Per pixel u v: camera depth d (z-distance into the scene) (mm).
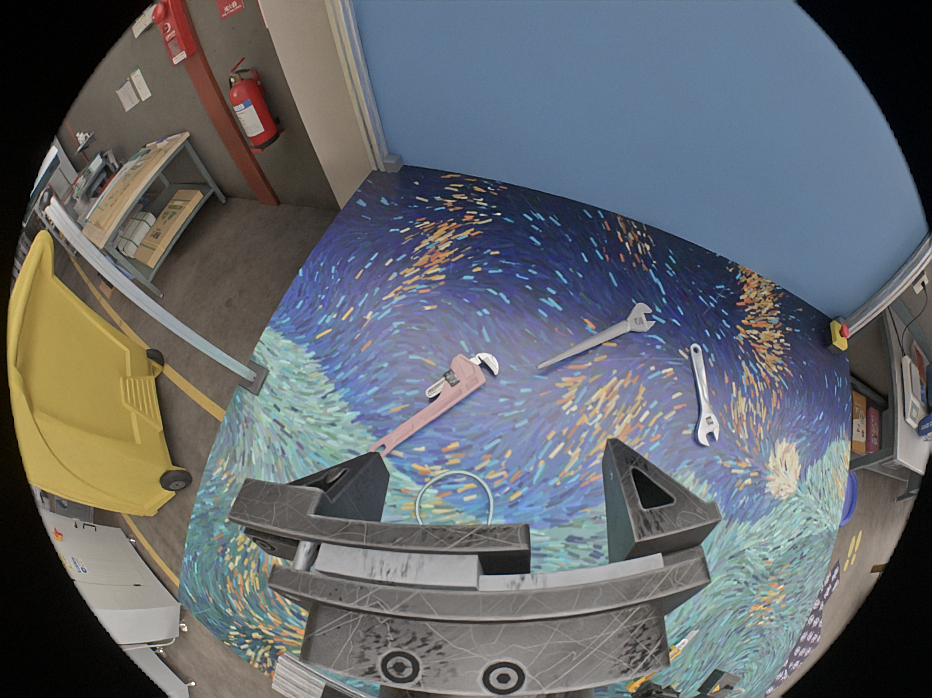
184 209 1695
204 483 537
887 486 856
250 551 486
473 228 754
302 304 696
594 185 719
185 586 426
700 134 479
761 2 147
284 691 318
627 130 554
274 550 84
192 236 1933
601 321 652
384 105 686
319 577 62
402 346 647
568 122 595
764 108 343
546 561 485
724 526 473
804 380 570
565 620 53
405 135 764
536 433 574
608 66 444
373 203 805
